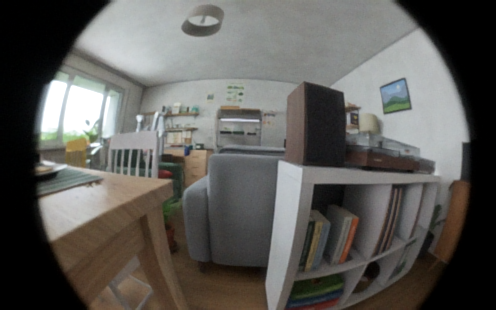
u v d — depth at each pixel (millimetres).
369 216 557
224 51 2277
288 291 477
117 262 132
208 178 822
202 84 3532
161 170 1757
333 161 518
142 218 221
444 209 544
